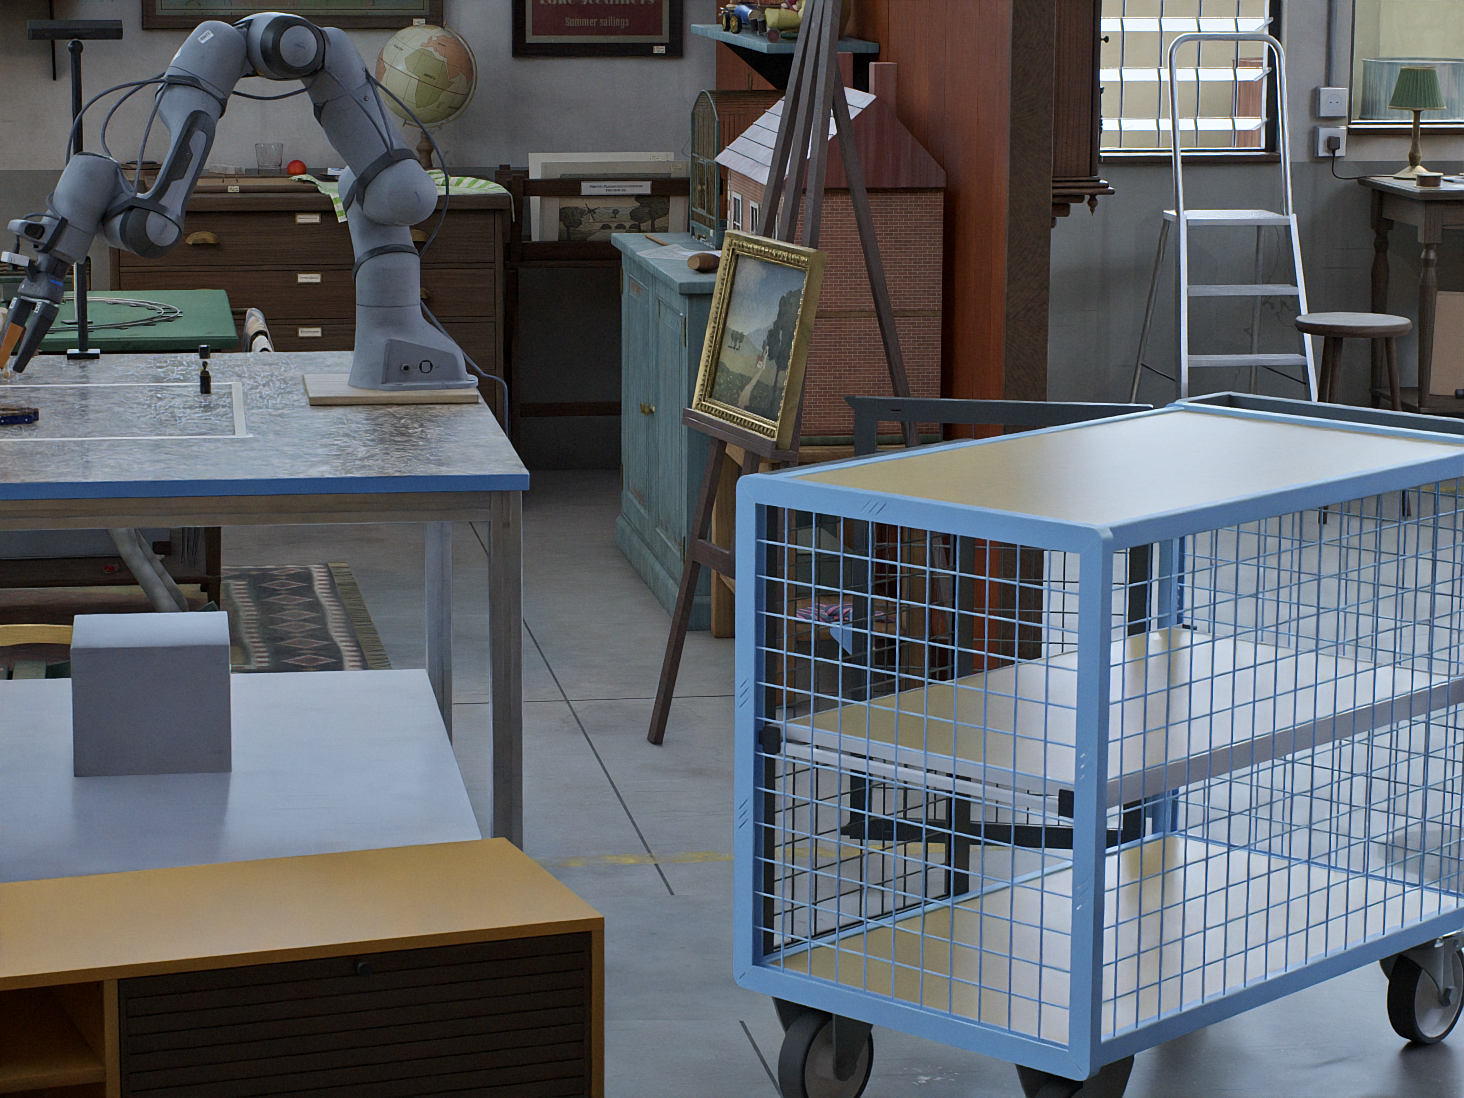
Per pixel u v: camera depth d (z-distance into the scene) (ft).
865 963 16.386
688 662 26.947
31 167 34.412
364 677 22.771
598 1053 14.572
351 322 32.819
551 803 22.805
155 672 20.169
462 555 31.166
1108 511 15.744
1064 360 36.354
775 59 30.952
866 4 28.047
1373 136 36.461
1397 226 36.665
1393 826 18.329
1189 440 17.769
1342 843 21.963
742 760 16.718
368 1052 14.217
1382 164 36.527
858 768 16.327
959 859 17.984
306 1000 14.089
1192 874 18.454
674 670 24.243
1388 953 17.394
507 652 18.221
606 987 19.010
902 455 17.172
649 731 24.448
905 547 25.498
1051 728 16.666
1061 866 18.540
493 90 34.980
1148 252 36.298
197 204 32.350
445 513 18.016
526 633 27.952
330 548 31.456
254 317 28.304
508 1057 14.434
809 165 22.875
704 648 27.443
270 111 34.677
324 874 15.071
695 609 28.058
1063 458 17.189
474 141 35.036
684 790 23.151
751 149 26.568
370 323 20.575
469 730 24.750
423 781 20.152
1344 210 36.547
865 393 25.255
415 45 33.792
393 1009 14.225
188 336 26.224
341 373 21.617
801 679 26.395
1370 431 18.062
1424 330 35.036
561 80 35.067
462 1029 14.344
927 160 24.937
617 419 35.734
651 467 29.803
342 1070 14.191
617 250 34.224
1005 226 23.710
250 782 20.107
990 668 24.481
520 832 18.357
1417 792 23.209
